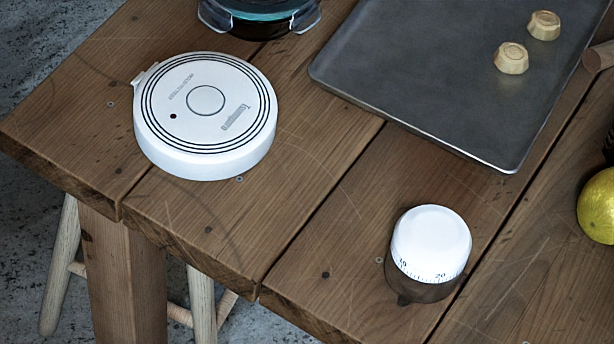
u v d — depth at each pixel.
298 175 0.998
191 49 1.071
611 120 1.066
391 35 1.097
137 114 0.983
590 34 1.110
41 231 1.820
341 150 1.018
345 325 0.917
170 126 0.974
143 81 1.005
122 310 1.252
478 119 1.047
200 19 1.052
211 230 0.958
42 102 1.020
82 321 1.734
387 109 1.044
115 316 1.275
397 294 0.938
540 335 0.927
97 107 1.022
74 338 1.717
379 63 1.075
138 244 1.156
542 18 1.108
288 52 1.079
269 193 0.985
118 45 1.066
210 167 0.968
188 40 1.077
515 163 1.017
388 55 1.082
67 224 1.503
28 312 1.734
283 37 1.089
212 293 1.495
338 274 0.944
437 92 1.061
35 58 2.025
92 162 0.987
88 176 0.978
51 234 1.818
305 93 1.052
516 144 1.034
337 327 0.916
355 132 1.031
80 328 1.727
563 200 1.008
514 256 0.969
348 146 1.021
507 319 0.933
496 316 0.934
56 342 1.710
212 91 0.998
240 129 0.978
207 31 1.085
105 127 1.010
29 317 1.730
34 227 1.823
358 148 1.021
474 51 1.095
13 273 1.771
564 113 1.066
